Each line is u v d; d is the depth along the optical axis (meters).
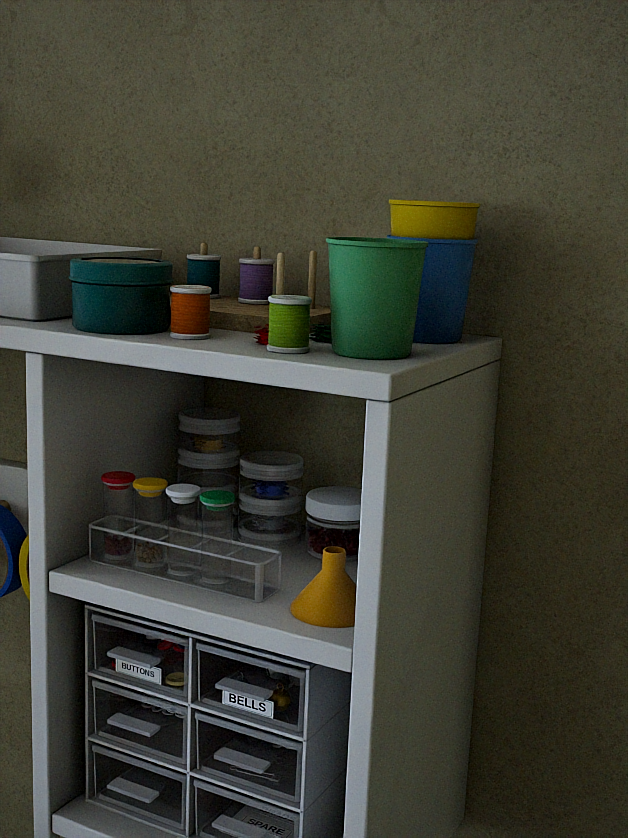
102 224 0.909
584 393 0.738
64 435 0.736
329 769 0.731
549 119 0.718
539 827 0.812
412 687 0.688
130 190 0.889
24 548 0.940
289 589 0.724
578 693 0.779
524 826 0.818
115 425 0.785
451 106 0.748
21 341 0.709
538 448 0.761
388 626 0.634
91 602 0.725
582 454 0.747
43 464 0.722
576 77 0.705
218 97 0.834
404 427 0.613
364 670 0.629
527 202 0.734
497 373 0.758
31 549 0.740
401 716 0.676
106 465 0.782
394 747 0.673
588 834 0.794
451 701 0.768
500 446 0.774
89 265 0.683
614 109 0.697
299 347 0.644
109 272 0.681
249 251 0.845
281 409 0.856
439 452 0.672
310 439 0.849
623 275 0.712
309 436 0.848
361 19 0.768
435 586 0.701
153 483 0.737
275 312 0.640
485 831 0.835
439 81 0.749
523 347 0.753
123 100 0.877
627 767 0.771
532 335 0.749
